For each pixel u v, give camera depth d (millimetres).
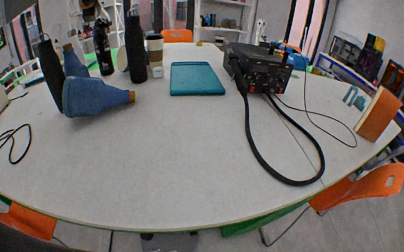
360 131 374
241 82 418
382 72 1361
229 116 411
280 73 454
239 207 225
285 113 418
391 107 236
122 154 293
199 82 515
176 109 422
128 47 431
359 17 1469
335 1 1903
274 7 2287
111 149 300
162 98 462
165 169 277
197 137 345
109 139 321
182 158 299
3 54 1333
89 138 316
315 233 672
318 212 784
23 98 471
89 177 239
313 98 561
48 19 1553
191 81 518
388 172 250
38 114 372
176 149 316
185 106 435
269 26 2563
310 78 789
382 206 601
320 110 487
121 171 262
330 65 2872
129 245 648
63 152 271
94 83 320
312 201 481
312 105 509
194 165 288
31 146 260
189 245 587
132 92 415
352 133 385
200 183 259
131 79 522
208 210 221
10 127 295
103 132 336
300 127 379
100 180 240
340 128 407
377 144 342
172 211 216
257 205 226
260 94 524
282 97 526
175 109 421
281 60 455
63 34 1940
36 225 282
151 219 201
